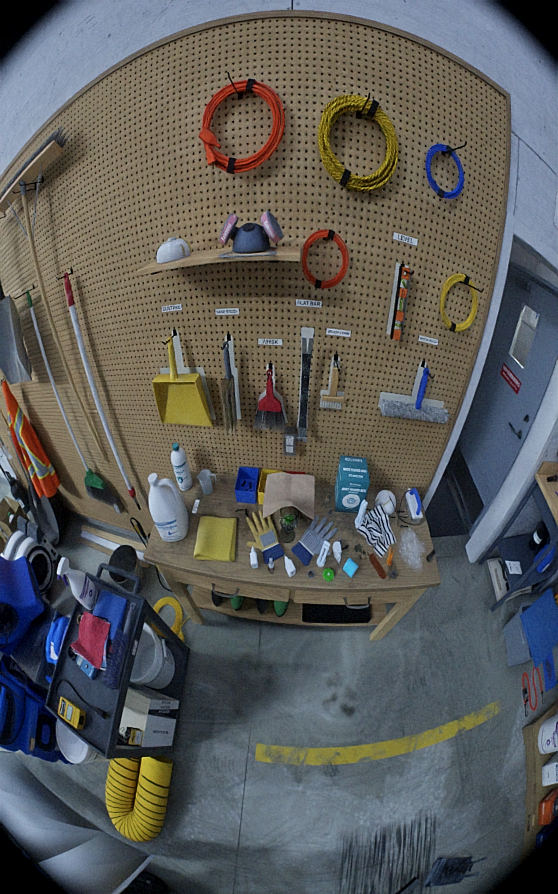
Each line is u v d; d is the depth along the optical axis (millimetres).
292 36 340
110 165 579
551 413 977
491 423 1854
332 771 987
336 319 906
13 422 1155
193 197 691
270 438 1247
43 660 849
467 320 804
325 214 705
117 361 1074
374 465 1276
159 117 504
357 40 318
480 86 263
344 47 345
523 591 1443
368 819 725
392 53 319
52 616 1033
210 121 523
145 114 487
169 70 395
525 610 1218
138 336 1000
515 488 1344
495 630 1374
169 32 295
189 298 904
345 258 758
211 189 678
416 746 994
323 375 1040
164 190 669
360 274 802
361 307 868
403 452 1210
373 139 532
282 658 1503
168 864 448
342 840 652
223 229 616
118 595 932
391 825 657
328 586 1002
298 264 812
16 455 1704
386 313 864
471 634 1420
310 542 1125
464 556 1889
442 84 331
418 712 1149
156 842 545
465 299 762
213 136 537
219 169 638
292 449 1204
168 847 544
